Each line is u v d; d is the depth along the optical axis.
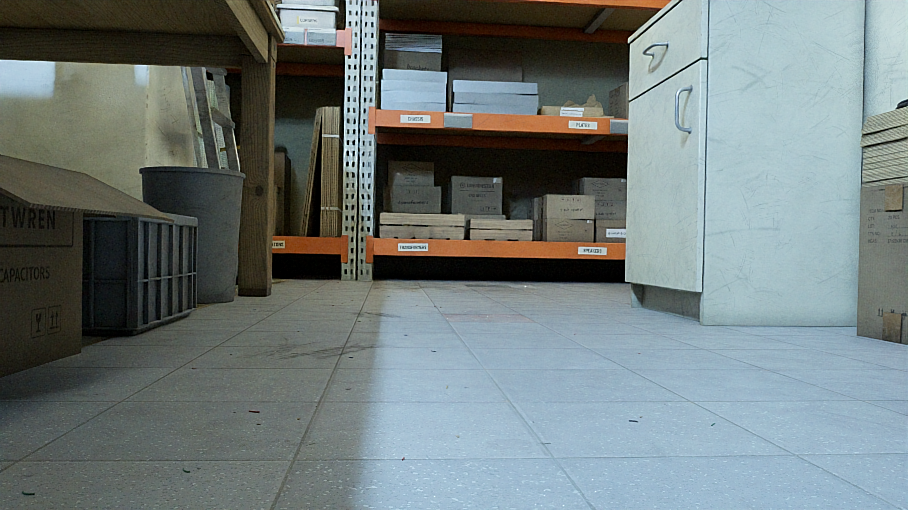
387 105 3.322
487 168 3.965
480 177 3.710
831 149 1.591
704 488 0.485
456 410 0.706
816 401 0.779
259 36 2.026
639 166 1.938
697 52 1.578
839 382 0.898
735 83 1.567
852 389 0.852
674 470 0.524
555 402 0.752
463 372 0.923
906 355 1.153
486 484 0.486
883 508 0.451
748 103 1.571
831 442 0.609
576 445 0.587
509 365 0.986
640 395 0.796
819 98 1.586
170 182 1.835
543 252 3.362
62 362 0.934
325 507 0.437
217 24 2.093
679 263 1.658
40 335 0.907
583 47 4.005
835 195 1.593
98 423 0.625
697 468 0.530
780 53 1.576
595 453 0.565
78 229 1.001
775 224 1.581
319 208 3.742
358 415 0.677
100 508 0.426
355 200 3.276
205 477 0.488
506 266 3.984
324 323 1.470
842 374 0.959
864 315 1.406
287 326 1.402
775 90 1.576
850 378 0.928
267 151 2.174
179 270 1.476
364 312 1.732
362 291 2.533
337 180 3.315
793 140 1.582
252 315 1.604
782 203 1.582
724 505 0.453
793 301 1.588
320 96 3.873
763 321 1.582
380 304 1.980
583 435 0.619
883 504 0.458
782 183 1.581
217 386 0.800
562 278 4.015
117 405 0.696
